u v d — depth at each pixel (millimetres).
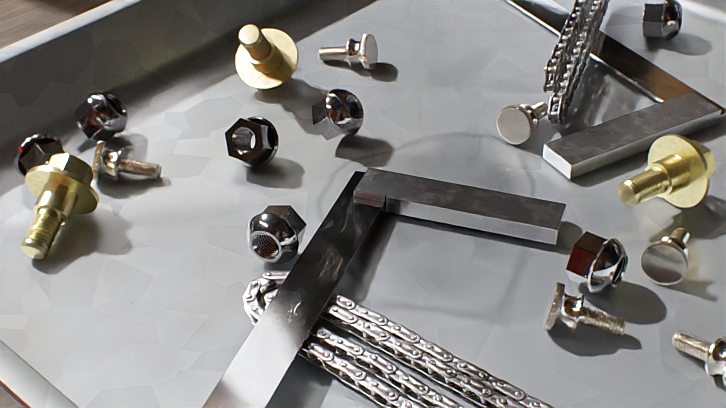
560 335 444
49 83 563
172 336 448
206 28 626
